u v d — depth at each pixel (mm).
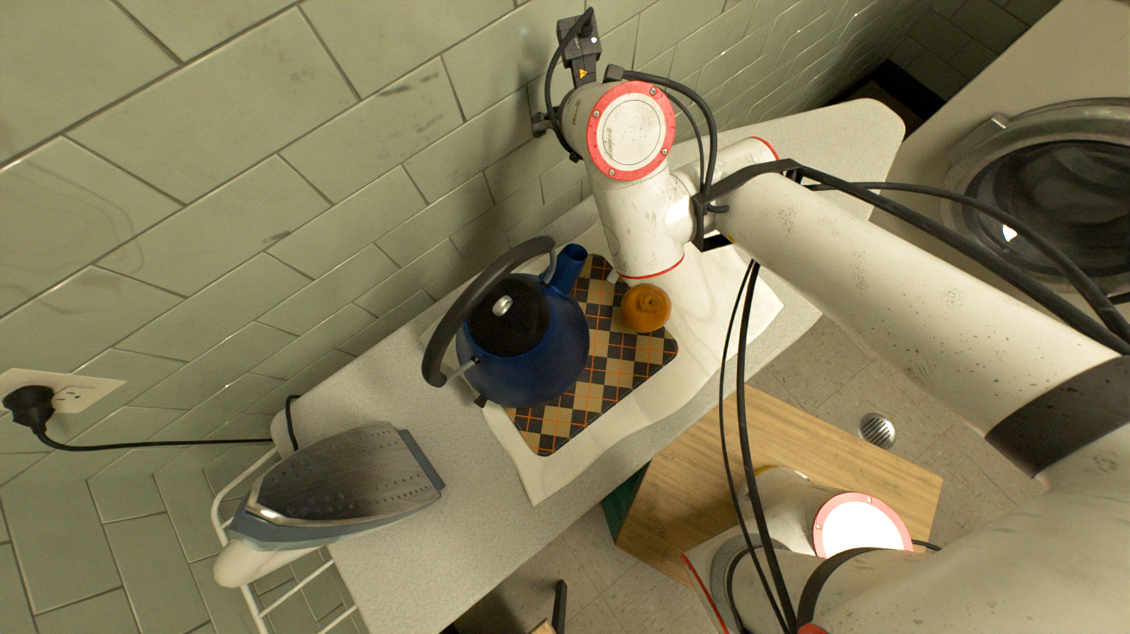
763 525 305
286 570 857
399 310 824
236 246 476
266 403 790
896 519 500
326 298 652
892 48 1575
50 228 349
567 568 1296
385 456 468
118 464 657
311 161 449
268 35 338
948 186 1044
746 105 1109
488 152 616
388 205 574
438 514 547
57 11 260
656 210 395
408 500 444
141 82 312
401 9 384
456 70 472
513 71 524
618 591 1271
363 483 402
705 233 436
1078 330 251
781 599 274
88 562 575
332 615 887
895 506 691
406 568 530
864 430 1366
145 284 444
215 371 625
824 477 709
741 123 1196
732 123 1151
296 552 433
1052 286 988
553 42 528
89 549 586
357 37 380
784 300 605
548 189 811
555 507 542
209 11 304
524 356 418
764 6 772
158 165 362
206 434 746
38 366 441
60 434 534
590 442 562
